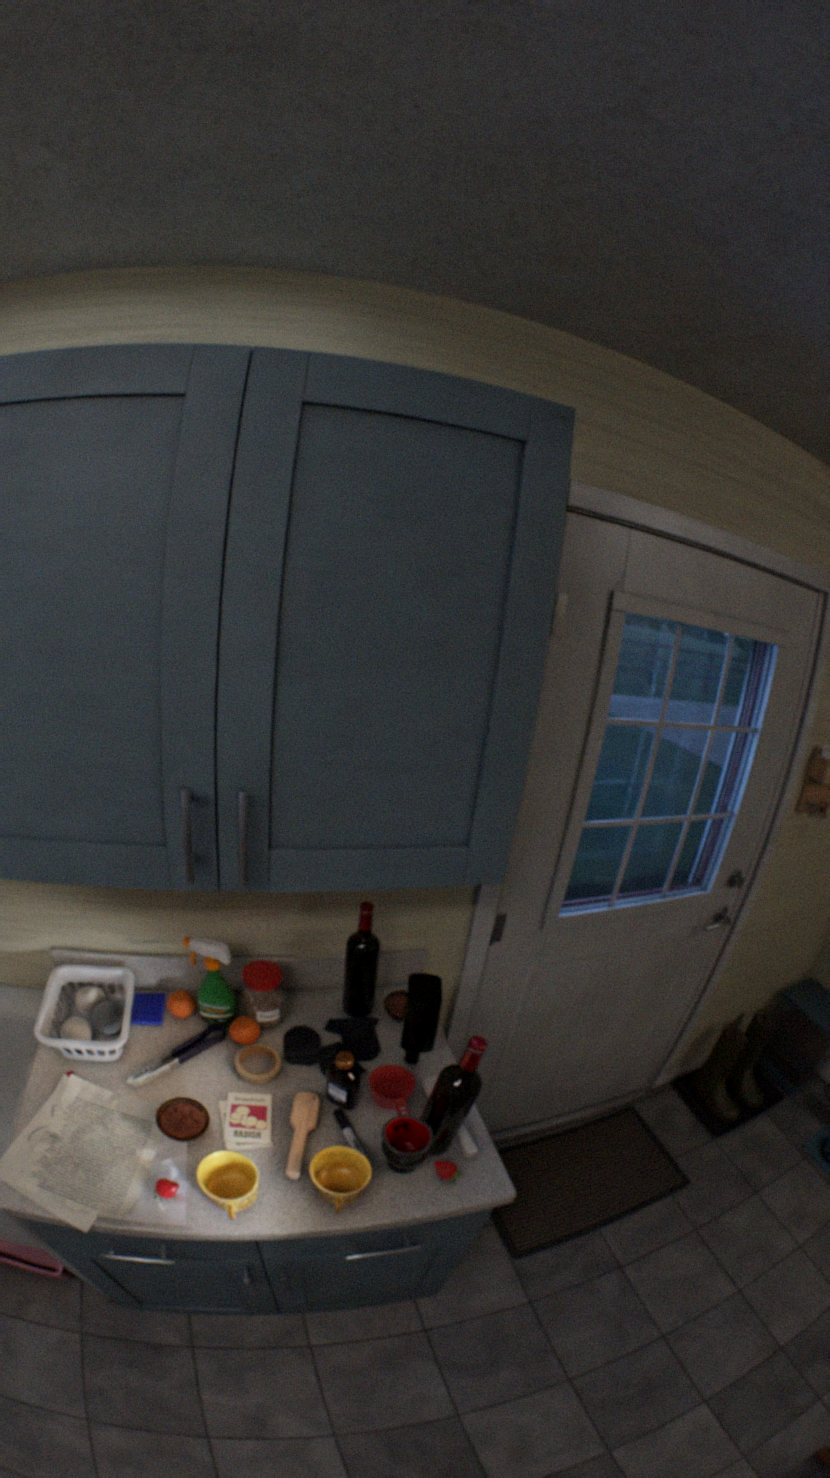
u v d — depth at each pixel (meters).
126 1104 0.762
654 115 0.246
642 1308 0.872
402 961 1.225
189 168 0.398
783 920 1.722
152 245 0.588
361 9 0.140
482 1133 0.833
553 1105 1.684
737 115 0.194
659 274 0.588
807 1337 0.526
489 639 0.721
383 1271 0.793
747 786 1.386
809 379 0.738
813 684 1.349
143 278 0.666
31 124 0.200
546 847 1.256
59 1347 0.510
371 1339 0.825
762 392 0.887
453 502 0.652
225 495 0.574
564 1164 1.497
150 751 0.649
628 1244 1.134
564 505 0.681
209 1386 0.566
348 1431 0.493
